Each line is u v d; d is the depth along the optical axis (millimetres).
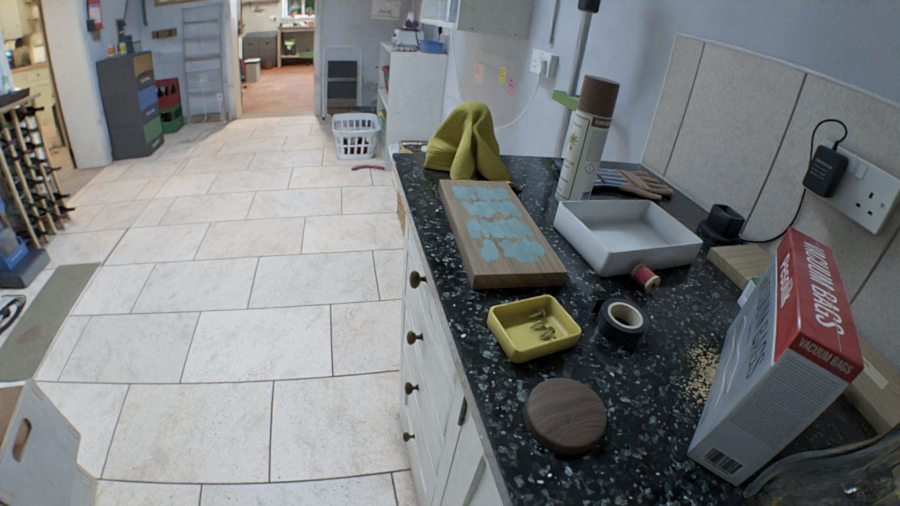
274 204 2313
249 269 1765
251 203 2301
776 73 501
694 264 517
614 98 513
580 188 591
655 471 251
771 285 291
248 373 1280
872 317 376
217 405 1142
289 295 1657
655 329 390
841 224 426
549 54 1205
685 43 691
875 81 341
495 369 328
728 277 499
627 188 698
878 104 340
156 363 1217
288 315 1556
